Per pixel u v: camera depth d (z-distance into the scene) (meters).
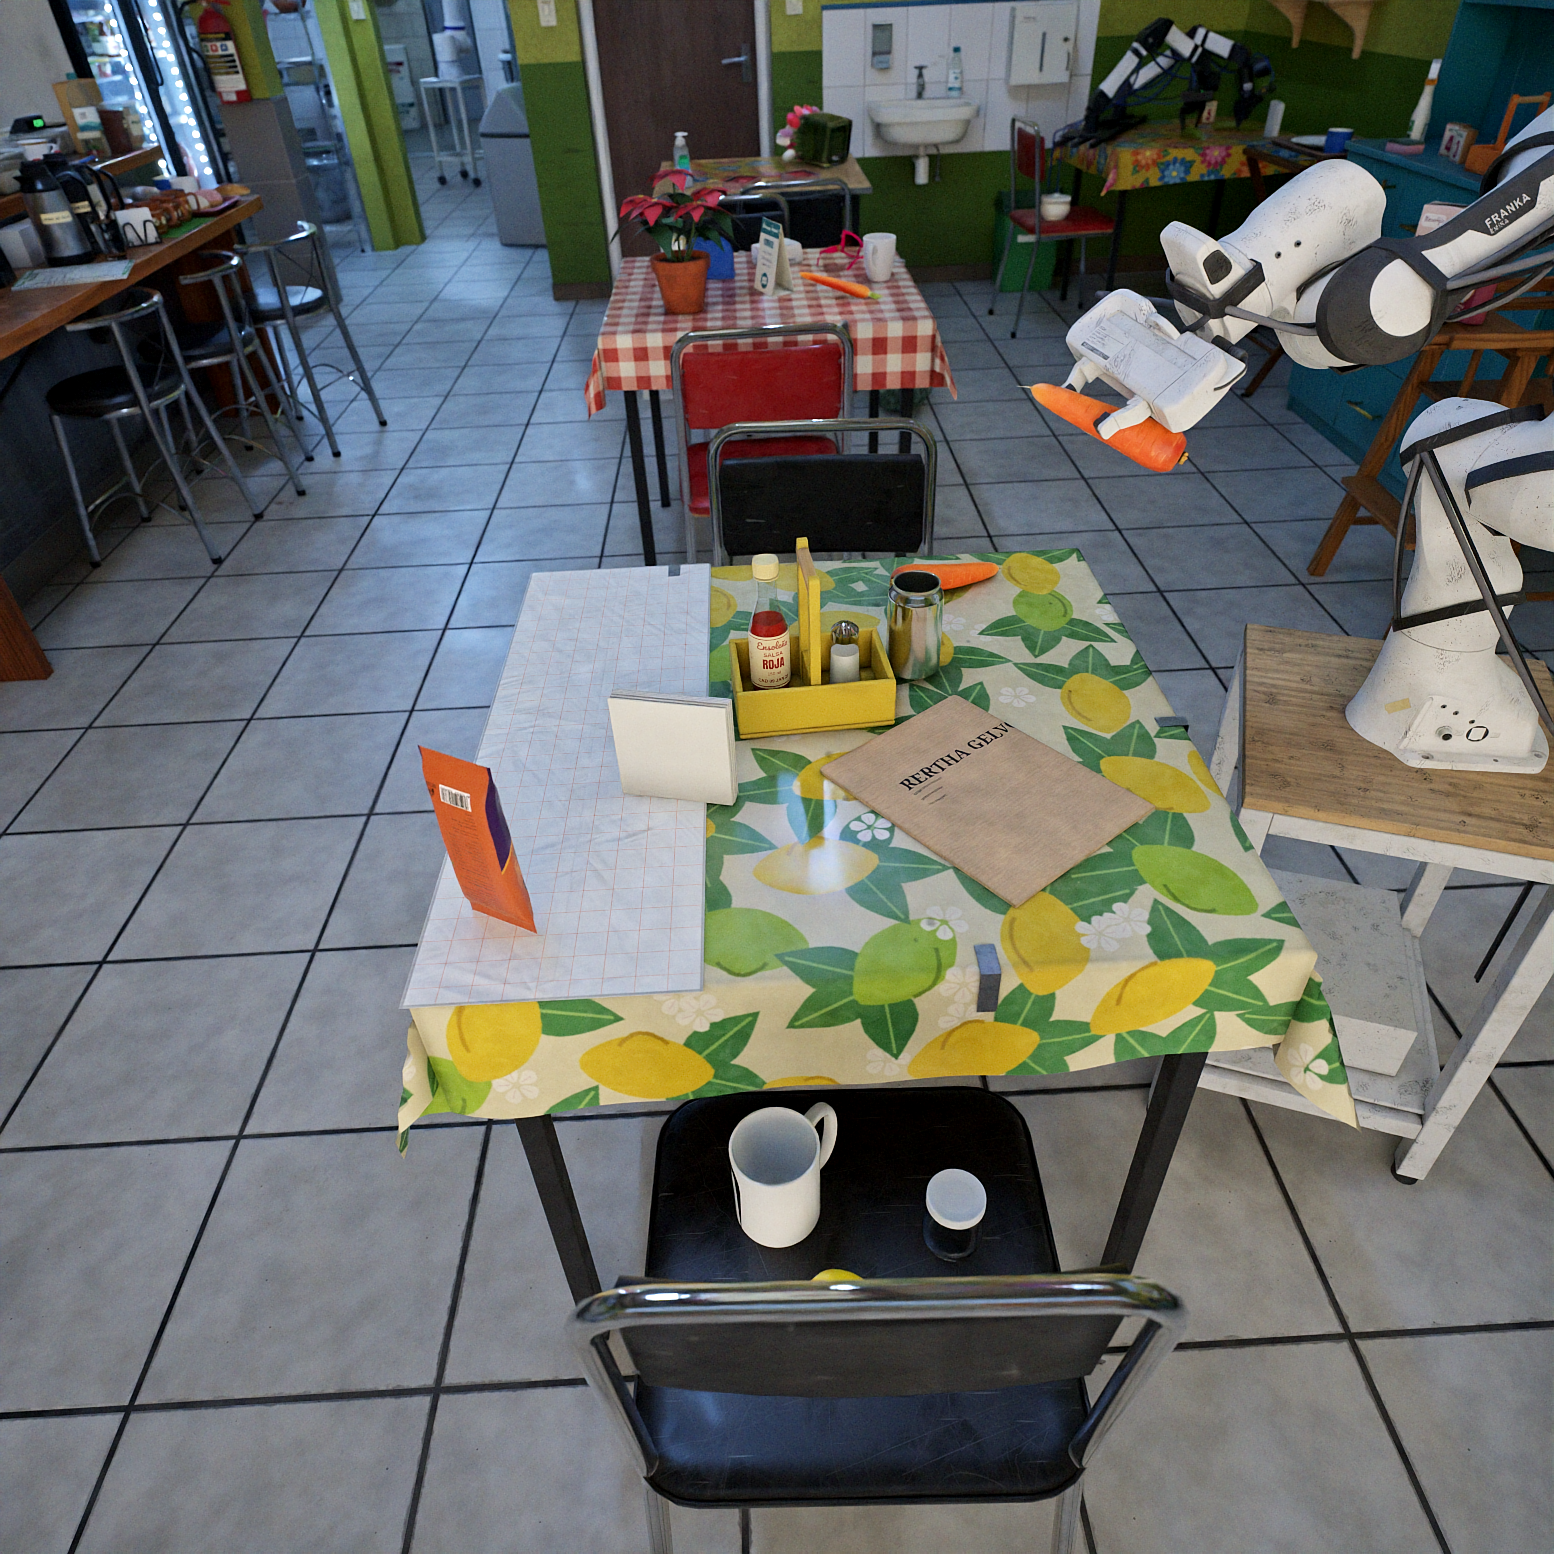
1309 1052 0.972
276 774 2.440
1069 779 1.123
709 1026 0.952
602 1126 1.680
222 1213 1.586
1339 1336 1.391
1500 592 1.175
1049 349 4.692
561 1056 0.965
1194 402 0.990
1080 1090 1.700
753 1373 0.741
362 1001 1.899
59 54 4.969
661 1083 0.994
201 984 1.945
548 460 3.883
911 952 0.946
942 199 5.420
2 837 2.297
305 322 5.492
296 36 9.313
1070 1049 0.983
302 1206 1.590
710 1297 0.625
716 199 2.461
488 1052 0.956
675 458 3.854
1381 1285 1.441
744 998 0.934
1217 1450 1.293
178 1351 1.430
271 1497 1.290
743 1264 1.028
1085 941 0.949
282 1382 1.394
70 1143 1.690
